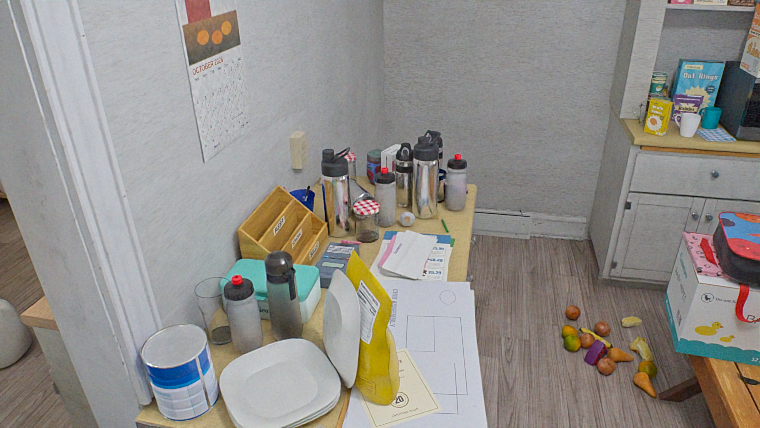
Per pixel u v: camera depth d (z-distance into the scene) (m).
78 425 1.644
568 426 2.138
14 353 2.452
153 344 1.058
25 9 0.721
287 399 1.097
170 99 1.116
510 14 2.908
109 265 0.949
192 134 1.213
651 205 2.629
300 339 1.228
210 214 1.327
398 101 3.284
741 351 1.752
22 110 0.795
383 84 3.228
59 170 0.836
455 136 3.312
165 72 1.090
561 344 2.572
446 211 1.867
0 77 0.775
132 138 1.007
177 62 1.128
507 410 2.221
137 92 1.009
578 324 2.701
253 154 1.540
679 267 1.937
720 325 1.734
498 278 3.077
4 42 0.745
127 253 0.995
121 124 0.973
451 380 1.137
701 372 1.849
